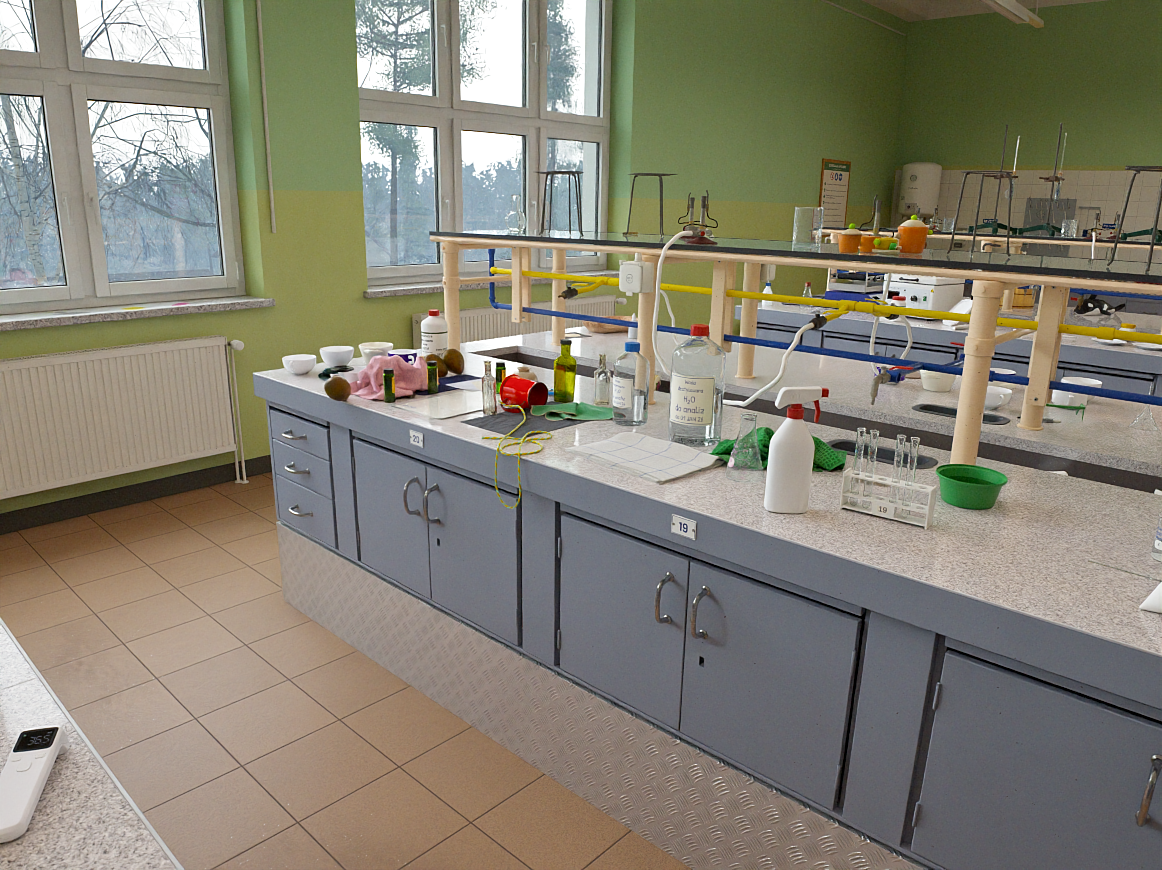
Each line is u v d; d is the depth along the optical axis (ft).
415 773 7.095
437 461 7.311
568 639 6.554
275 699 8.108
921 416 7.856
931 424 7.674
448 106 17.047
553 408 7.665
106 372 12.196
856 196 29.796
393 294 15.970
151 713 7.815
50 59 11.679
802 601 4.995
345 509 8.623
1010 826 4.338
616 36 20.011
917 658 4.536
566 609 6.500
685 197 22.375
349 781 6.971
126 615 9.668
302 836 6.334
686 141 21.924
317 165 14.443
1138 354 11.856
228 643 9.119
